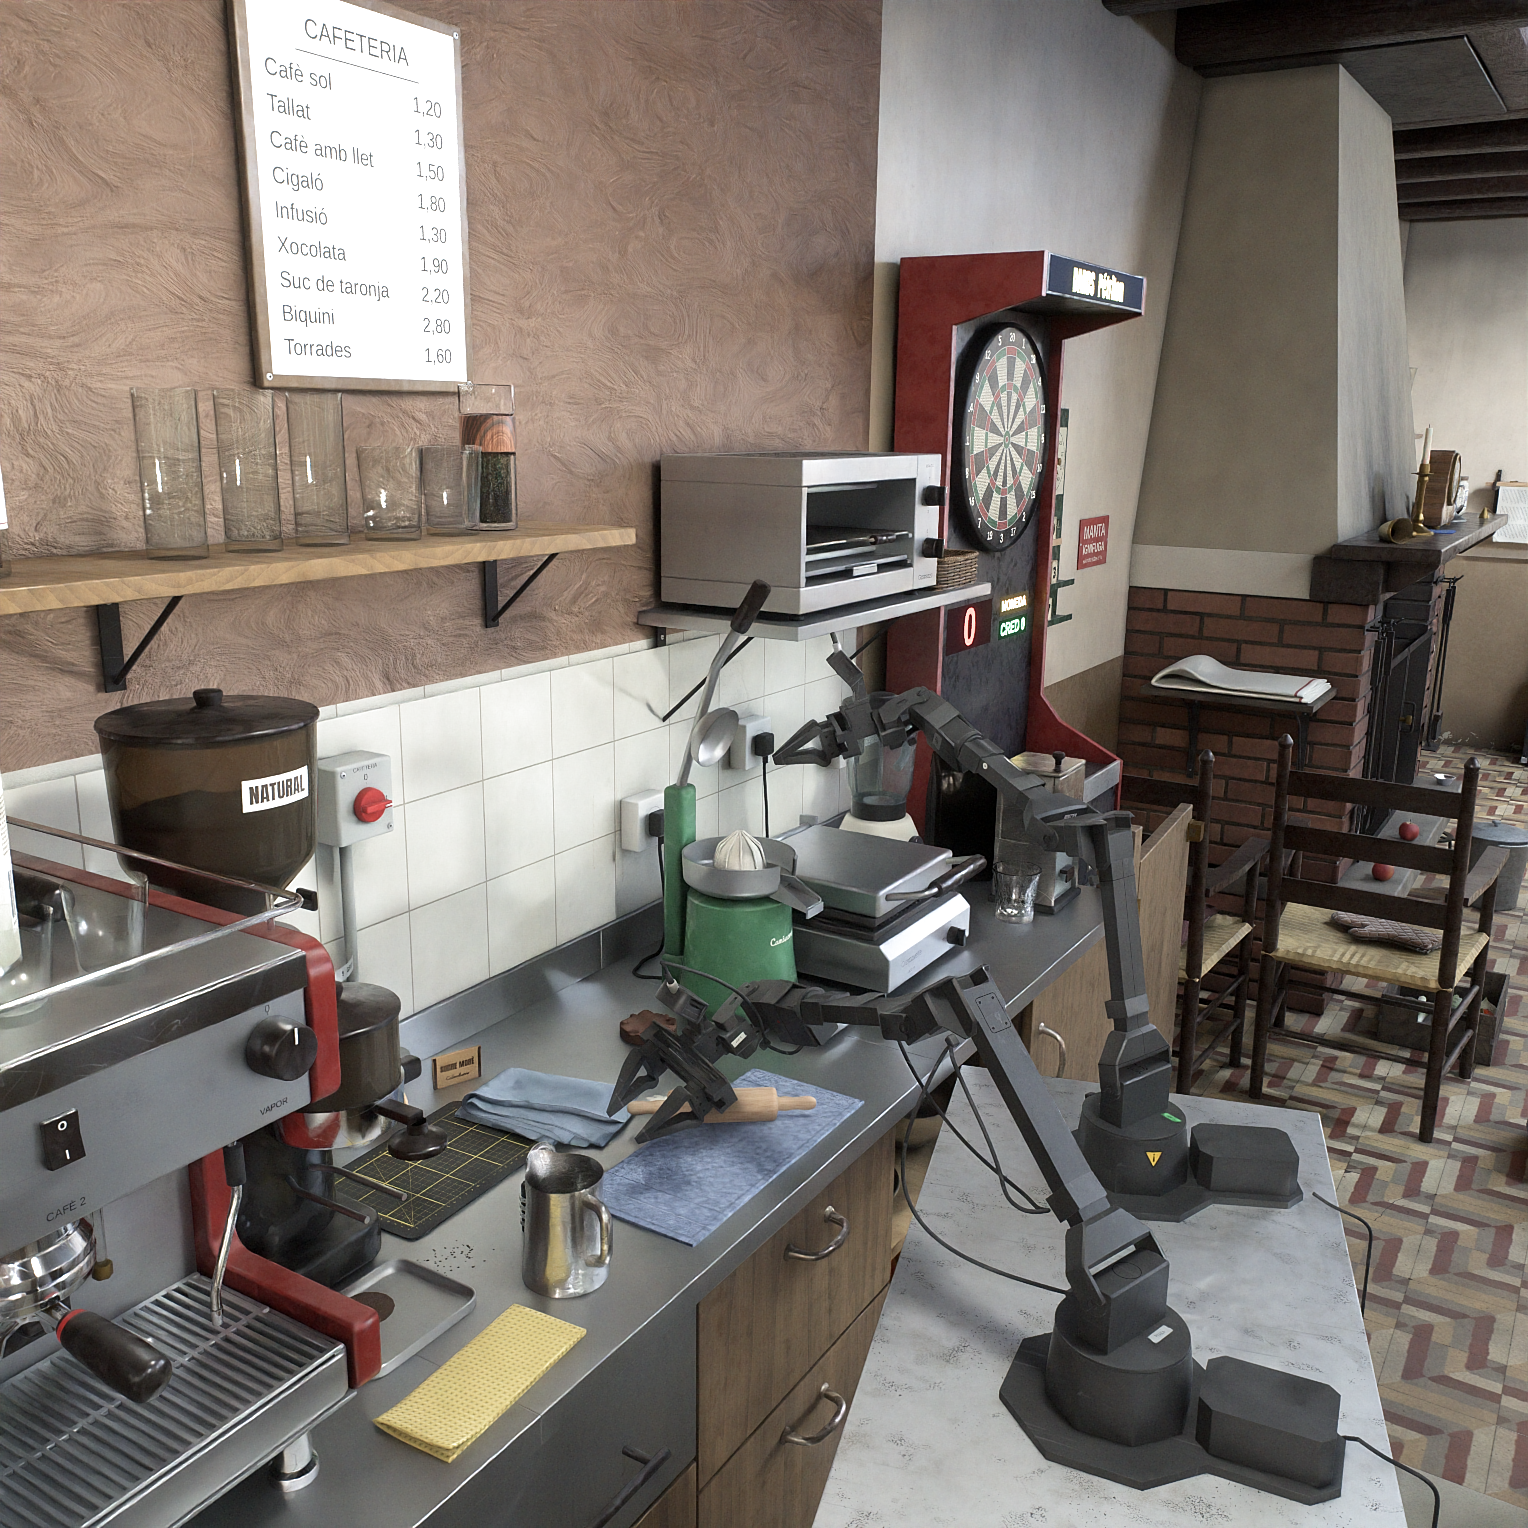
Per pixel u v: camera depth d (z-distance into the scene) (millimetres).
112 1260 1196
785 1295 1695
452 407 1873
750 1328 1630
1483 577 7799
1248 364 4237
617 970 2297
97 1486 1015
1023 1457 1276
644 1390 1451
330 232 1651
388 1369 1334
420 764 1898
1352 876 4360
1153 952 2952
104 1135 982
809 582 2213
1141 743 4502
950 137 2982
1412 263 7690
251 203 1558
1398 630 5291
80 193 1412
